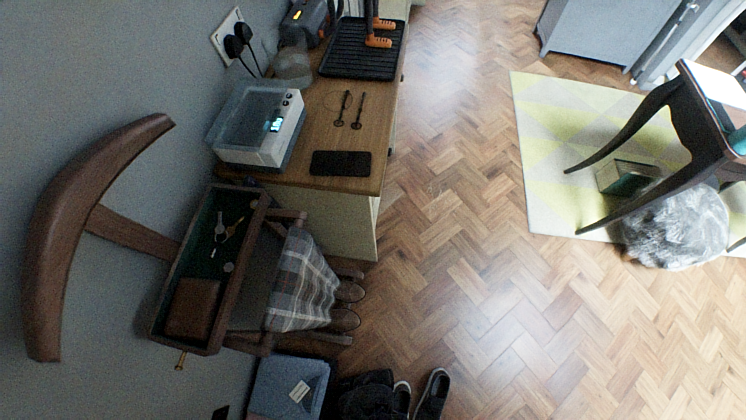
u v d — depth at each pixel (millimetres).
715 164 701
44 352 250
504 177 1537
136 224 398
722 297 1173
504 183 1519
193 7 495
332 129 699
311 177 633
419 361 1123
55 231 266
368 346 1153
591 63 2047
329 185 623
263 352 482
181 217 565
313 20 809
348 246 1131
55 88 286
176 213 549
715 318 1126
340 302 1239
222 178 692
